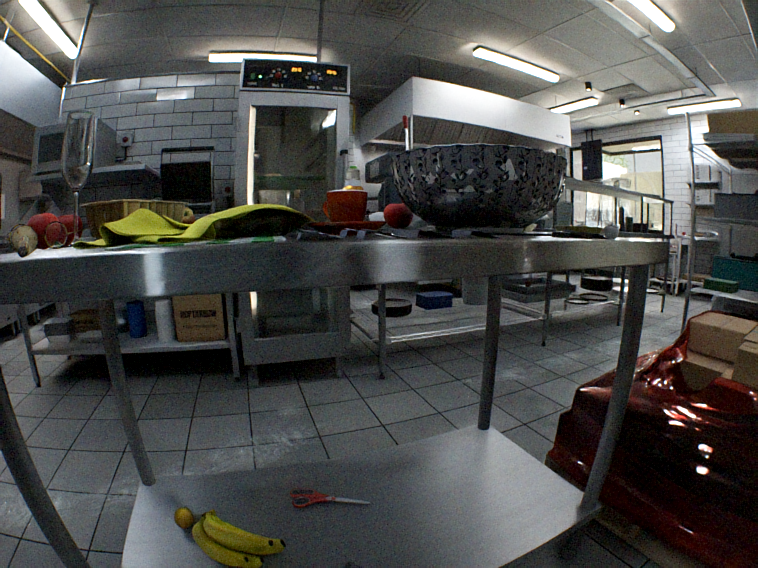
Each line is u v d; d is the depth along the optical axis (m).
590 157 6.269
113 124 1.994
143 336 1.942
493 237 0.466
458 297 4.516
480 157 0.492
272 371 2.195
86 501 0.804
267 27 2.903
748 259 1.506
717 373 0.811
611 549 0.731
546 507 0.749
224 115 2.320
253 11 2.569
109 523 0.750
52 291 0.246
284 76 1.726
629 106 4.488
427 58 3.806
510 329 3.111
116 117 1.996
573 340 2.723
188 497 0.752
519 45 3.251
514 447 1.044
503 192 0.510
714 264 1.656
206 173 2.082
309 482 0.890
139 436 0.753
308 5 2.590
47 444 1.020
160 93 2.102
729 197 1.516
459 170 0.507
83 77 2.937
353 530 0.715
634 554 0.681
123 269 0.275
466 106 3.970
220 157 2.358
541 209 0.556
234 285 0.318
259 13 2.621
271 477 0.896
